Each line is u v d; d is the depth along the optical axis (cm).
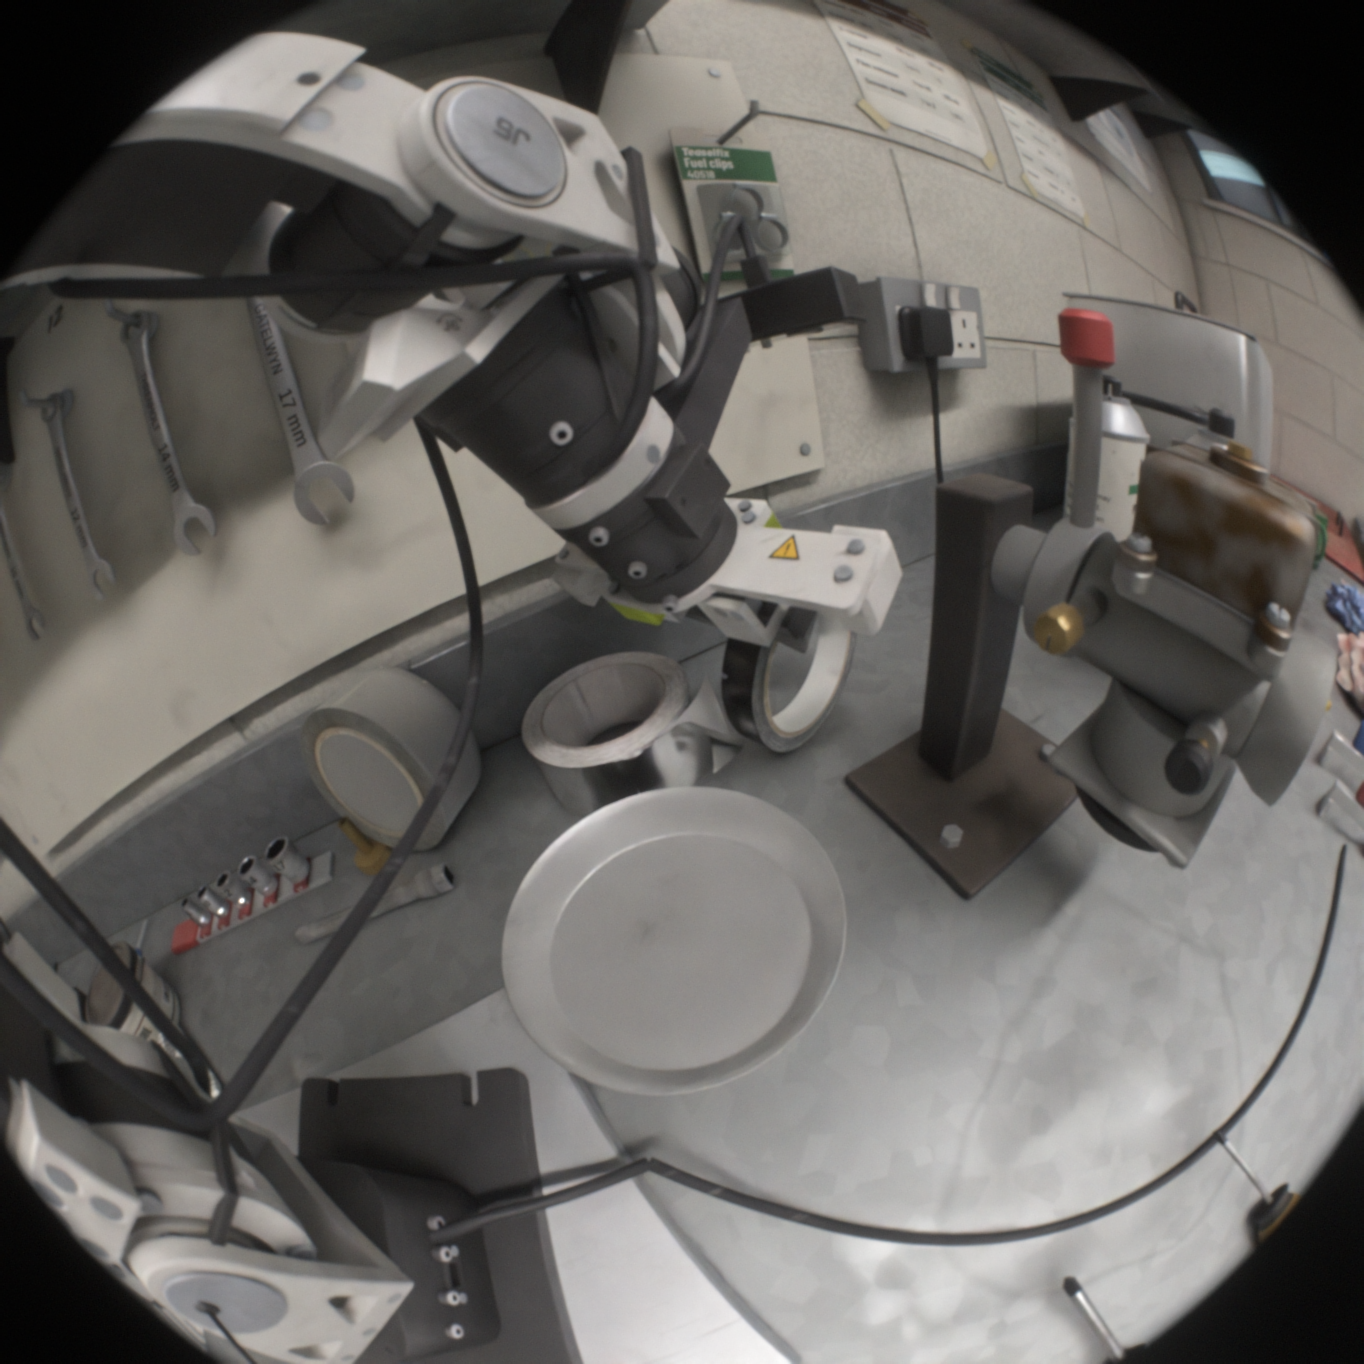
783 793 28.5
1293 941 9.5
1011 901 19.5
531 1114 15.6
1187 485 7.3
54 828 20.8
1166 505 8.2
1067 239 33.3
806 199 25.5
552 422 12.2
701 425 17.9
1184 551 8.2
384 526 27.3
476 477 28.4
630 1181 13.1
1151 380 24.3
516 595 34.8
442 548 29.7
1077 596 12.7
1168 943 14.3
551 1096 16.3
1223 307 44.9
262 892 27.8
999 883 20.5
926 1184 11.3
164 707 24.5
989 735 24.2
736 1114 15.7
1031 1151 10.7
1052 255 34.4
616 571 17.7
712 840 25.4
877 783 26.4
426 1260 7.6
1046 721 27.2
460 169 5.1
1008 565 16.4
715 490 15.4
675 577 17.7
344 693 25.7
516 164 5.9
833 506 39.9
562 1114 15.6
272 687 28.4
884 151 23.4
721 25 11.9
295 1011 8.5
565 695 33.0
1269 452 23.2
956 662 21.1
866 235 28.6
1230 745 9.0
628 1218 11.8
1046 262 34.8
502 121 5.0
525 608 34.9
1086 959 15.9
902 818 24.2
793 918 21.0
